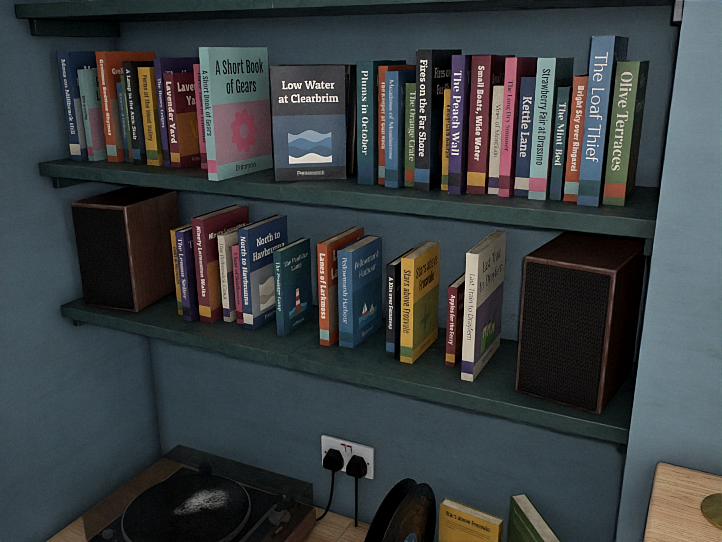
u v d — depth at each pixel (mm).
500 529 1425
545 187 1110
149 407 1959
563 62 1099
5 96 1438
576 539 1488
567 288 1095
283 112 1255
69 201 1618
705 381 904
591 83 1023
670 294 893
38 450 1633
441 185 1201
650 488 979
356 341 1397
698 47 802
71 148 1543
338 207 1524
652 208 1054
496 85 1129
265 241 1474
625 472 989
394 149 1205
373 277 1429
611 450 1395
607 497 1428
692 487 900
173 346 1883
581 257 1119
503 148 1123
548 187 1125
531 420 1156
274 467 1839
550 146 1097
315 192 1222
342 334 1389
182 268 1497
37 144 1521
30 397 1593
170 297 1681
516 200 1116
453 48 1312
